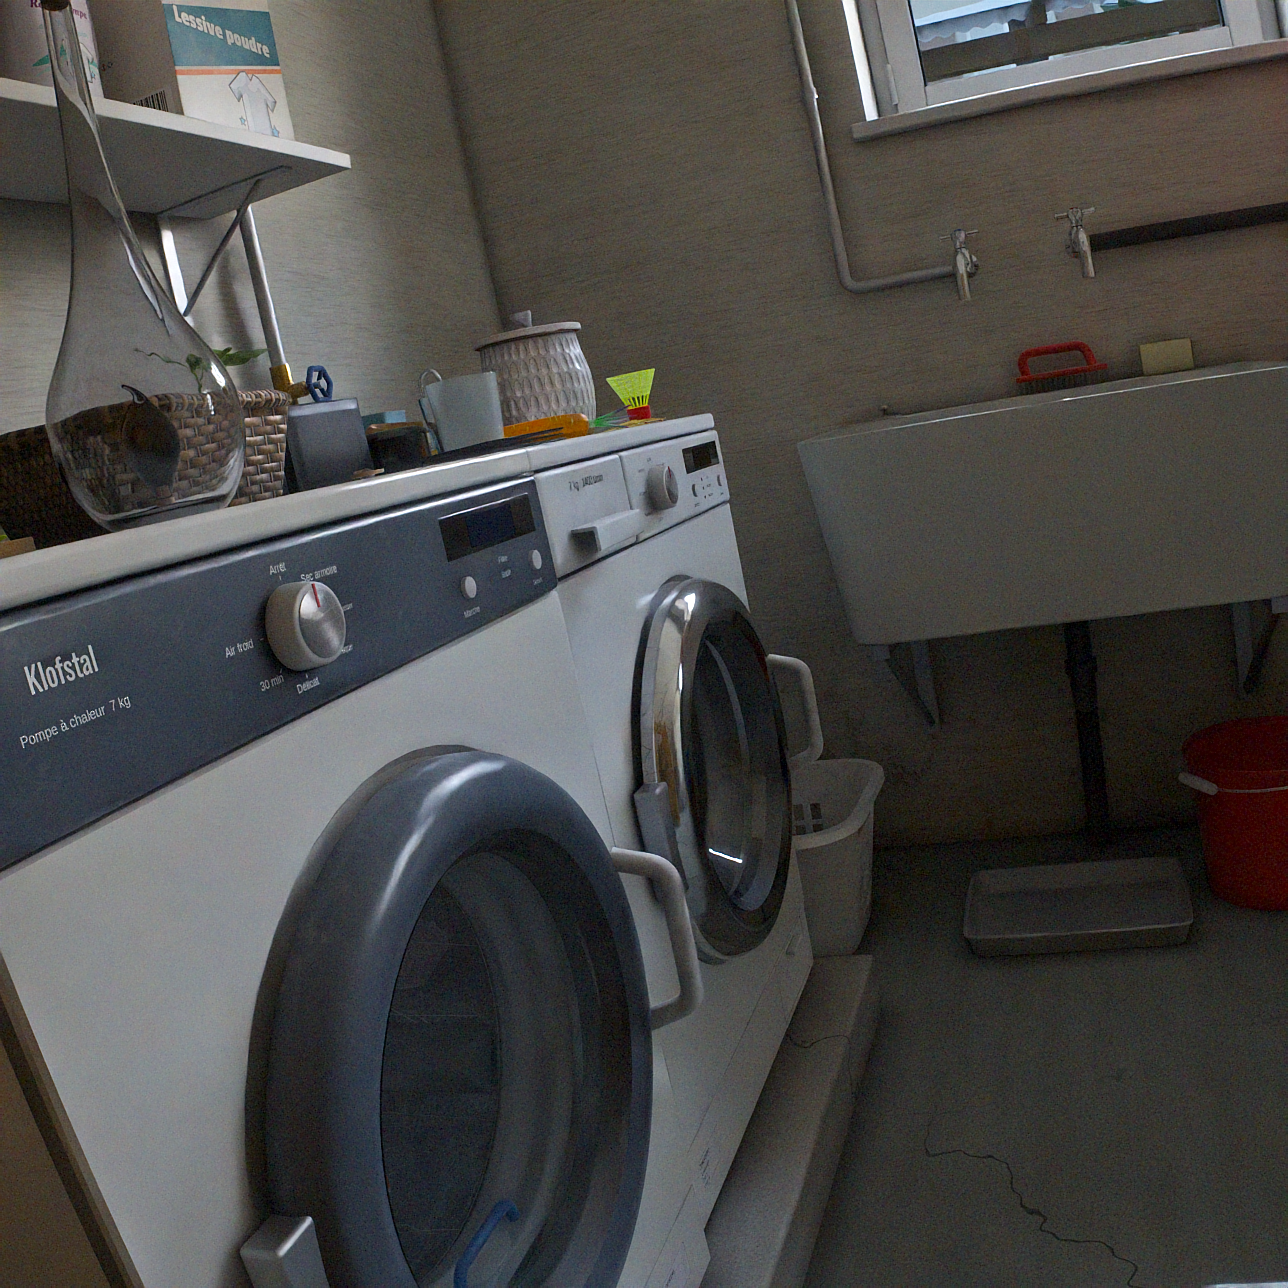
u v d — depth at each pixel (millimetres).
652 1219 999
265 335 1553
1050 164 1945
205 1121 524
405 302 1977
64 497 733
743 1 2015
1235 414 1502
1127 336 1988
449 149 2187
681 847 1145
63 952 462
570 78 2147
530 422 1285
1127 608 1639
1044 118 1926
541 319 2300
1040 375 1986
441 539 796
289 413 1066
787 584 2301
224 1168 530
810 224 2097
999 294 2034
